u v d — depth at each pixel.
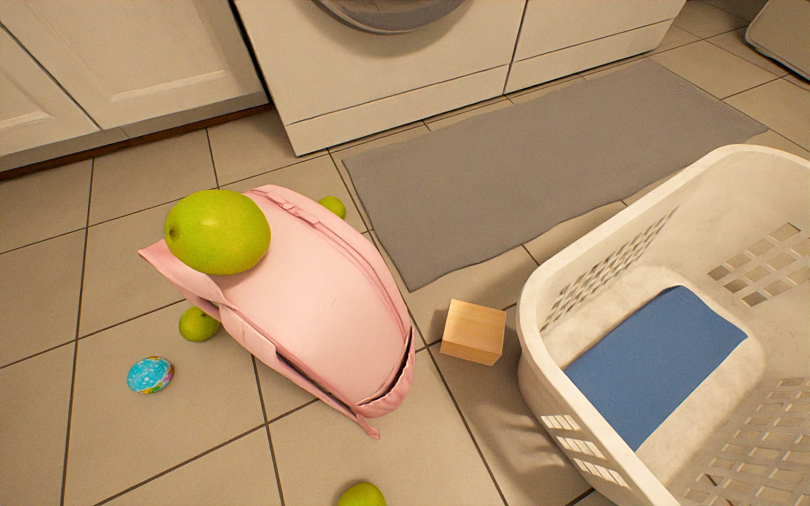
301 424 0.541
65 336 0.627
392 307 0.369
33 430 0.540
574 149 0.902
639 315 0.605
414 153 0.897
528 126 0.959
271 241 0.288
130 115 0.799
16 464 0.514
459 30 0.797
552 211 0.776
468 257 0.704
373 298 0.322
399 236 0.742
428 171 0.857
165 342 0.619
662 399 0.521
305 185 0.842
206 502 0.486
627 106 1.009
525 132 0.944
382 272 0.339
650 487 0.274
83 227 0.772
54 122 0.745
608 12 0.954
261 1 0.589
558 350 0.601
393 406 0.470
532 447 0.521
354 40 0.710
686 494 0.487
